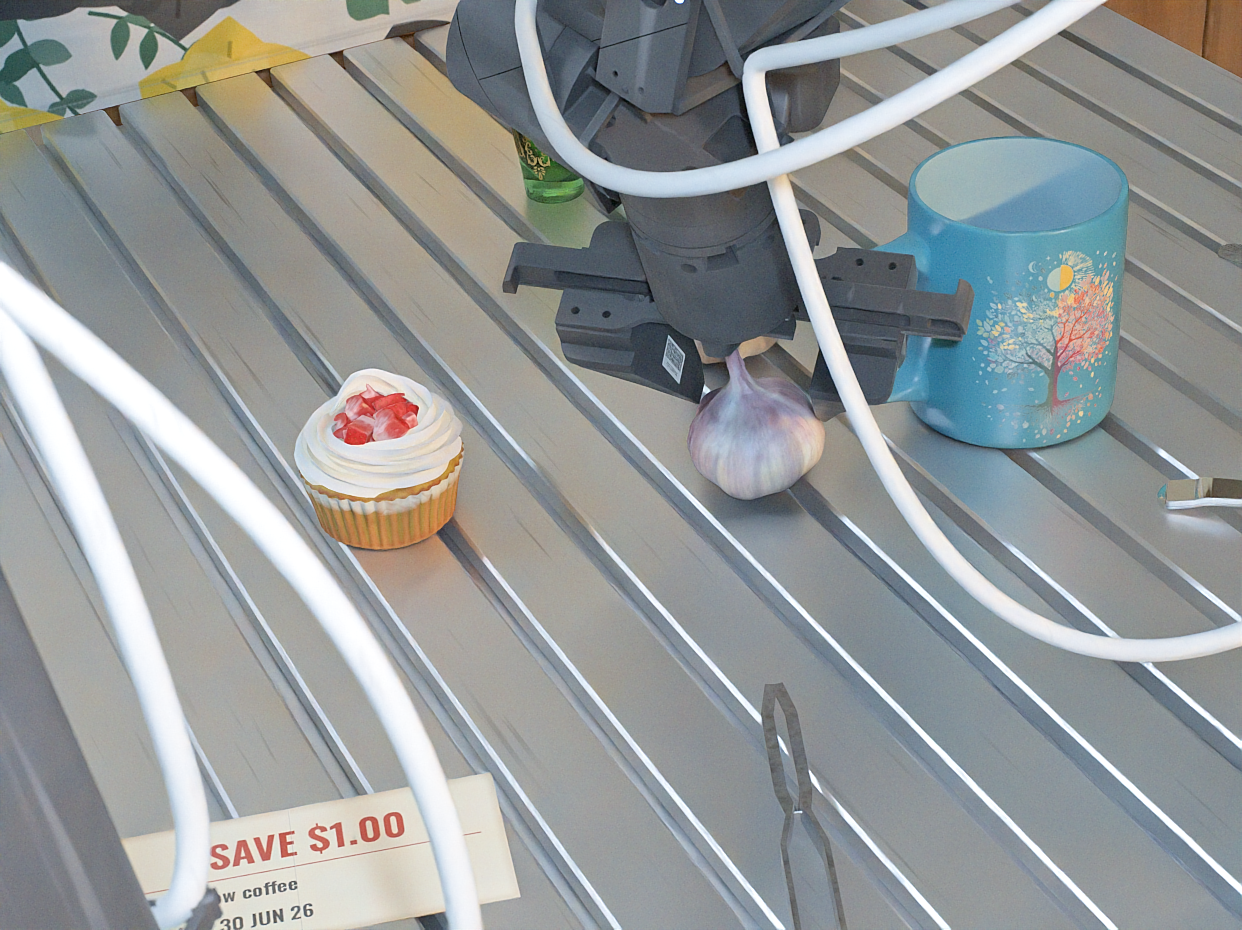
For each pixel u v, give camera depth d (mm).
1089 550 871
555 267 844
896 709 802
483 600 868
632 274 837
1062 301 892
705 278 773
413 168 1181
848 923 716
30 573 900
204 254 1116
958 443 938
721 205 736
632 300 840
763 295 792
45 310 365
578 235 1109
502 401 986
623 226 871
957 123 1188
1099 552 870
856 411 672
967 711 797
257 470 952
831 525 910
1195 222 1083
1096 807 753
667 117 734
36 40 1231
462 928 440
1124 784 764
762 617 849
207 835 427
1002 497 904
